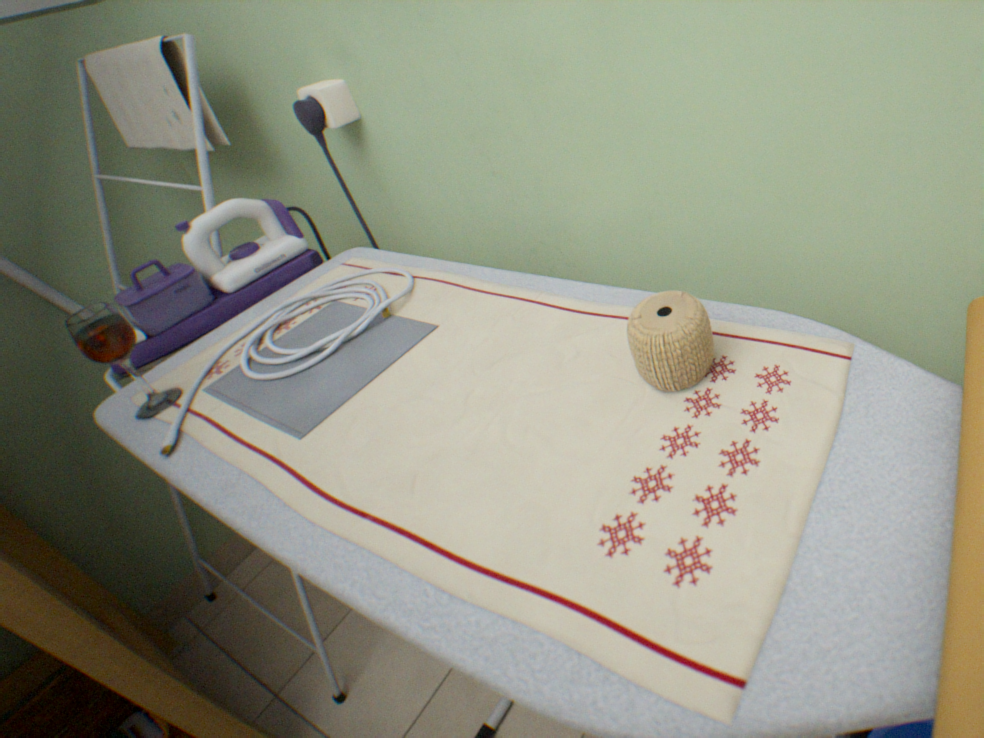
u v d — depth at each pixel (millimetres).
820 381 477
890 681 272
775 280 657
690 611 316
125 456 984
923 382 464
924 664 278
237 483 421
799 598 318
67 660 555
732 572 336
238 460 443
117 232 976
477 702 930
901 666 278
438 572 347
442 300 651
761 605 316
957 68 468
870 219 572
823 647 292
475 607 326
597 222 711
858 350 508
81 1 884
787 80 527
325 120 742
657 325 458
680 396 478
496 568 348
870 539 347
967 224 537
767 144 569
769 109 549
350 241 961
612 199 681
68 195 894
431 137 741
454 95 687
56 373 878
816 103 529
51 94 857
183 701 675
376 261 758
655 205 662
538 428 459
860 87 506
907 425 426
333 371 545
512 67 632
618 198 677
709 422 449
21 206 825
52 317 874
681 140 603
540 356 543
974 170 508
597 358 533
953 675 247
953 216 538
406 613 323
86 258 926
